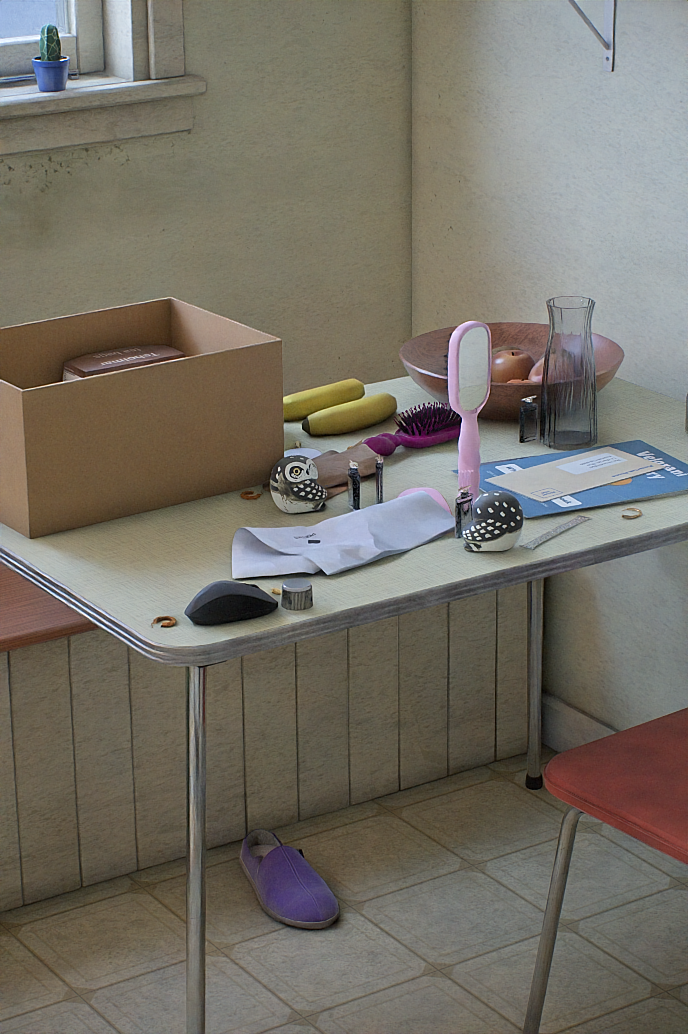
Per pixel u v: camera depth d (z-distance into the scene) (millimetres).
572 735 4222
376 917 3729
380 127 4260
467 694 4151
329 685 3982
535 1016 3313
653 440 3494
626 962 3596
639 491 3271
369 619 2928
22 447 3105
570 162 3945
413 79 4262
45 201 3944
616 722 4135
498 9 4024
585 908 3748
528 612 3990
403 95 4267
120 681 3755
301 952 3633
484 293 4211
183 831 3901
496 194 4127
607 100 3838
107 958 3623
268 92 4116
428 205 4299
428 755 4141
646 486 3290
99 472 3175
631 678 4076
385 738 4078
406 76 4260
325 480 3300
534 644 4011
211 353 3226
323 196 4234
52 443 3122
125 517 3216
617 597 4065
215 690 3859
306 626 2880
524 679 4213
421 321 4387
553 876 3239
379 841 3961
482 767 4213
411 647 4055
